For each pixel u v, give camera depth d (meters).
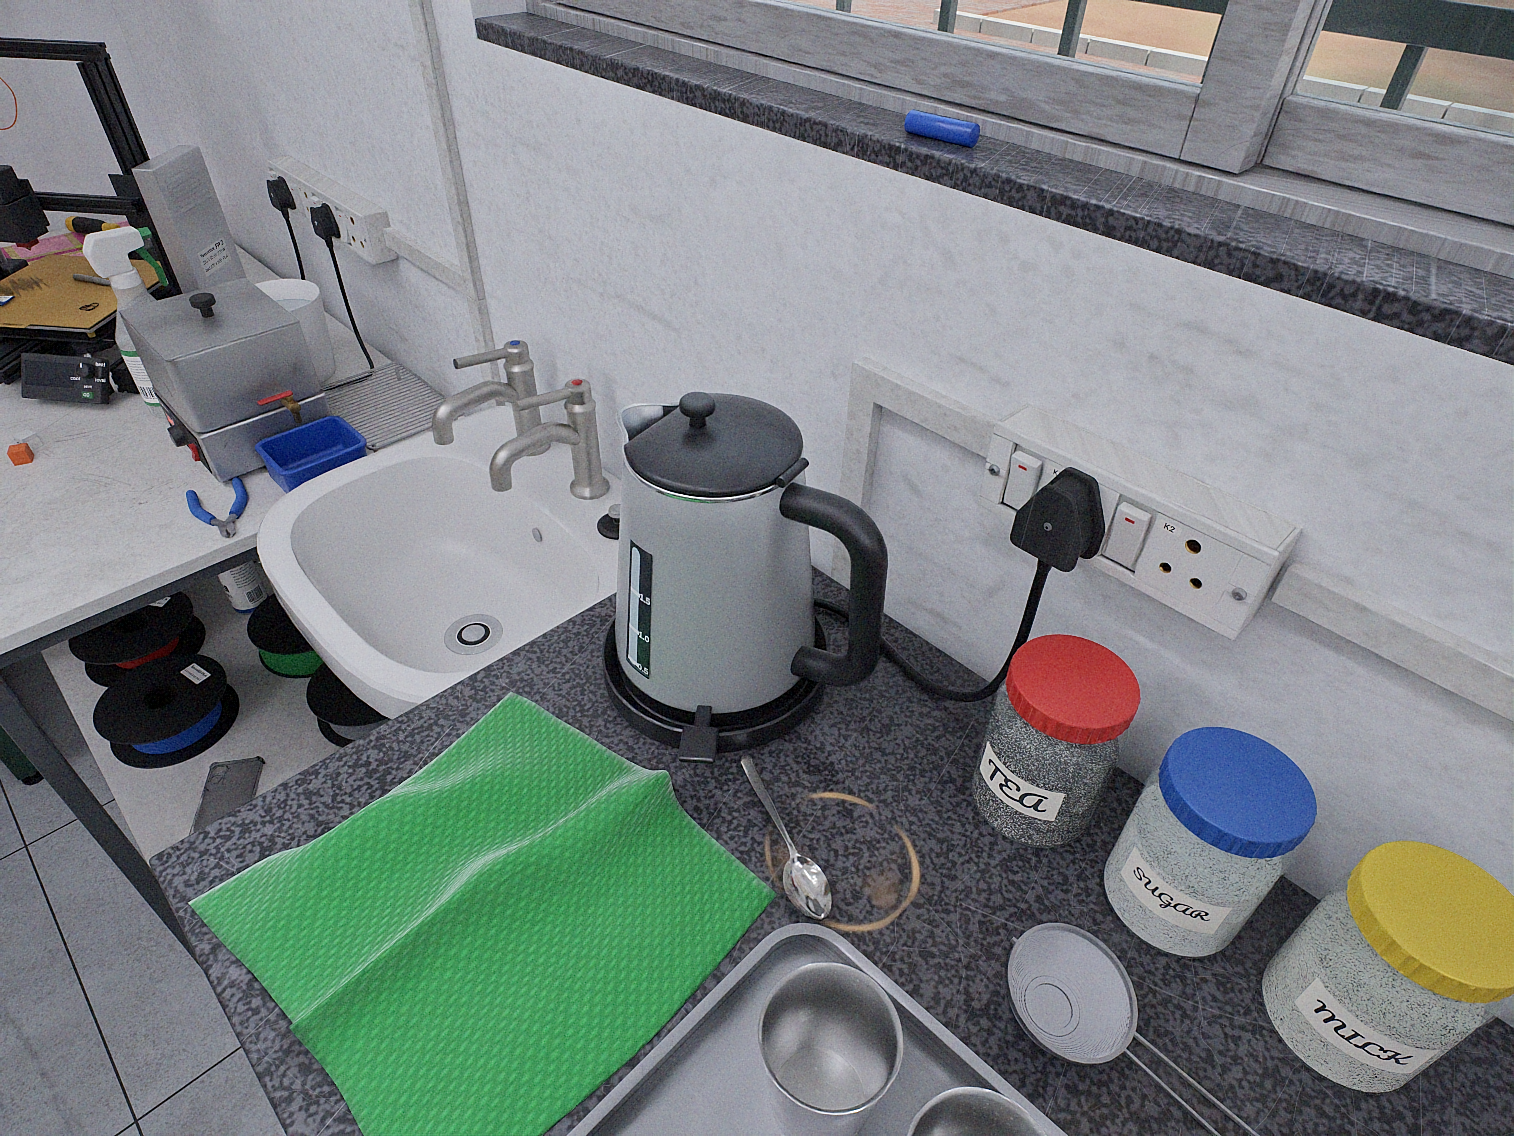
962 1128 0.433
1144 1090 0.497
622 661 0.677
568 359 1.029
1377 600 0.491
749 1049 0.505
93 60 1.186
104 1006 1.386
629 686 0.681
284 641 1.613
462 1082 0.491
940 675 0.728
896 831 0.617
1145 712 0.647
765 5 0.692
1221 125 0.504
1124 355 0.537
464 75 0.922
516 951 0.547
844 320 0.689
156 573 1.025
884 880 0.589
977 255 0.579
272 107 1.339
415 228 1.168
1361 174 0.491
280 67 1.252
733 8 0.716
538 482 1.054
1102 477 0.541
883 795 0.639
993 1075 0.480
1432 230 0.454
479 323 1.124
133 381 1.297
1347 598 0.491
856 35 0.647
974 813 0.630
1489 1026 0.527
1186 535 0.518
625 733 0.677
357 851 0.581
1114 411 0.558
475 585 1.119
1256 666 0.565
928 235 0.599
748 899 0.576
